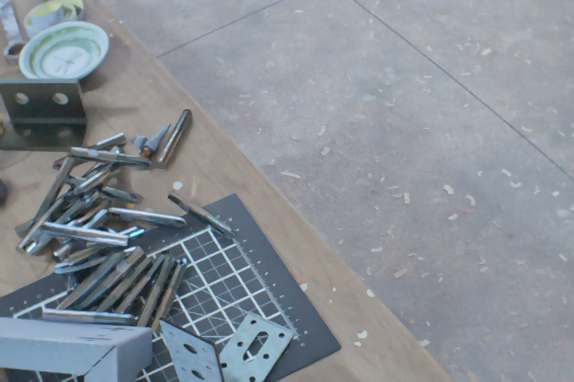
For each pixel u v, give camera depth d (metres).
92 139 0.787
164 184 0.747
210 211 0.720
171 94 0.821
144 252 0.664
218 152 0.769
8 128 0.794
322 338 0.637
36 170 0.765
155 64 0.851
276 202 0.728
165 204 0.732
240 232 0.705
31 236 0.682
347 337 0.641
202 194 0.738
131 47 0.871
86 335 0.572
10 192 0.749
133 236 0.686
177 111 0.805
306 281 0.675
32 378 0.621
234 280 0.674
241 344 0.636
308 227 0.710
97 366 0.540
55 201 0.713
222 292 0.667
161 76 0.839
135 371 0.583
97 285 0.657
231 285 0.671
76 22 0.868
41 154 0.778
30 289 0.675
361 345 0.636
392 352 0.630
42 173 0.762
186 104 0.811
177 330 0.510
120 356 0.548
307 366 0.626
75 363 0.541
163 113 0.804
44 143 0.778
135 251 0.663
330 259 0.688
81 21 0.898
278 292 0.665
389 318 0.650
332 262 0.686
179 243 0.700
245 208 0.721
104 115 0.807
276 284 0.670
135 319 0.641
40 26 0.877
